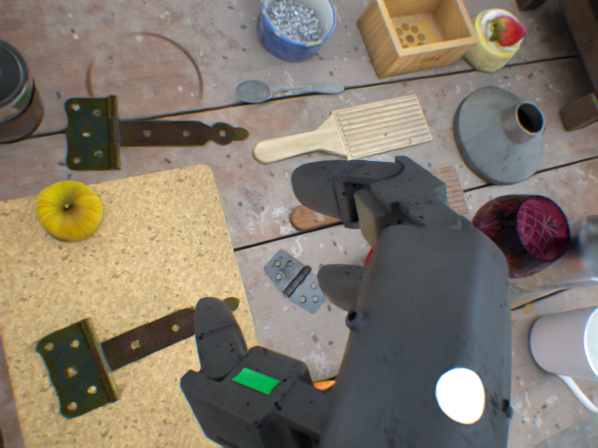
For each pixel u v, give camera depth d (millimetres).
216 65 537
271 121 543
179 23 535
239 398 140
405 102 597
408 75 614
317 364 501
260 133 536
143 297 461
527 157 607
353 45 599
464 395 101
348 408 109
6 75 399
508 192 623
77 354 432
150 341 452
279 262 512
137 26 519
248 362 152
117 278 458
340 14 603
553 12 723
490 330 113
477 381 103
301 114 556
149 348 451
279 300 503
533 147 609
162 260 474
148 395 445
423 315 113
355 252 540
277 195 527
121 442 430
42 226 418
